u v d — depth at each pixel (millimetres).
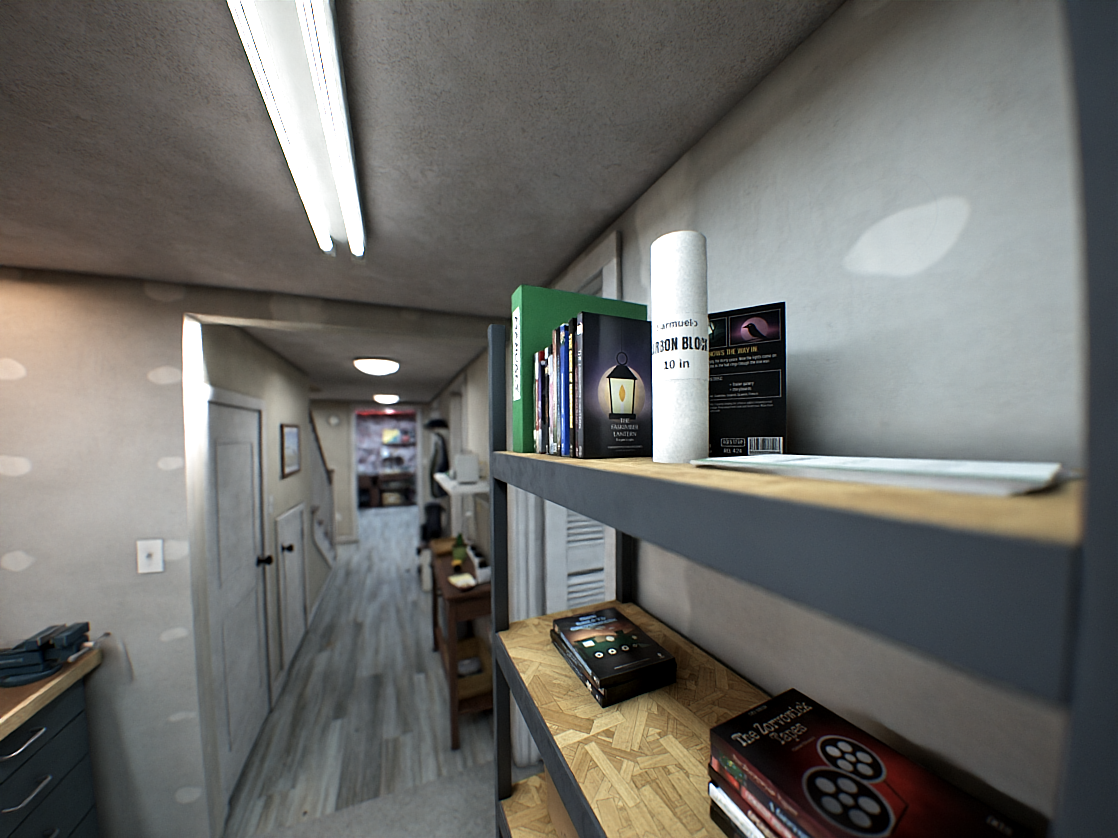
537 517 1769
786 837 285
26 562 1098
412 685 2339
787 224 522
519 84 559
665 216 762
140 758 1209
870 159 423
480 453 2492
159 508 1239
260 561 2002
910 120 386
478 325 1688
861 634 439
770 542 184
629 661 561
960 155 350
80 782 1085
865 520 145
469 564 2261
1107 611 90
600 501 340
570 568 1792
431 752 1825
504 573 735
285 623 2446
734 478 259
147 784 1215
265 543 2080
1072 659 96
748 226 581
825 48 462
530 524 1743
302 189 684
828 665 475
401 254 1098
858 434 444
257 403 2003
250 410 1945
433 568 2584
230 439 1700
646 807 372
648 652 584
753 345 458
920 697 384
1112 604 89
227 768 1528
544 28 478
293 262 1131
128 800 1192
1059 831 95
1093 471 93
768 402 450
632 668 544
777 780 298
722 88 565
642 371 512
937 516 132
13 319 1084
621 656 574
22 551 1094
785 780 298
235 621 1693
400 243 1034
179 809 1250
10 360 1082
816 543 163
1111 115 87
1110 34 86
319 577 3544
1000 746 325
